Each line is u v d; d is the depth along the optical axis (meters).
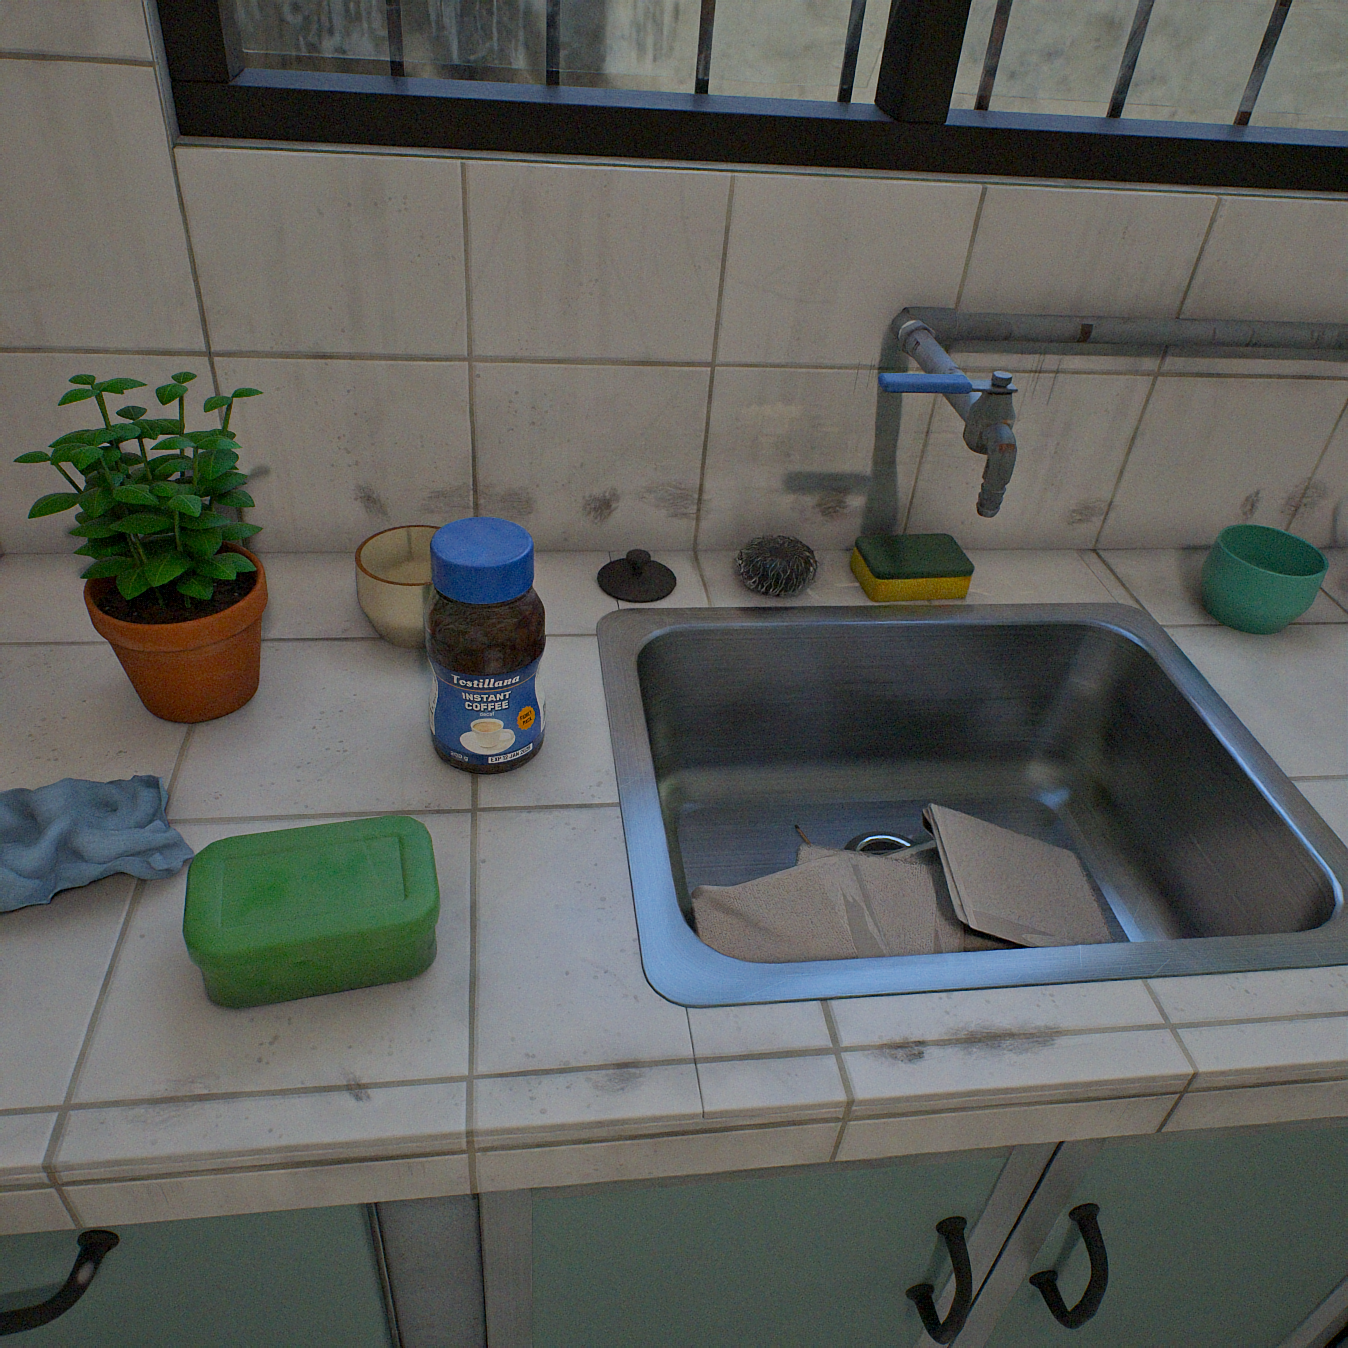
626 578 0.963
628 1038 0.602
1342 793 0.811
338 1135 0.546
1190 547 1.093
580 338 0.883
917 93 0.830
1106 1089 0.610
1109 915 0.926
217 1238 0.608
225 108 0.777
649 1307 0.734
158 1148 0.534
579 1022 0.608
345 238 0.814
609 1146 0.579
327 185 0.790
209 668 0.747
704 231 0.844
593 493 0.970
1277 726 0.871
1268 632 0.975
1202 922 0.867
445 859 0.696
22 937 0.625
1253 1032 0.635
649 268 0.856
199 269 0.814
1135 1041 0.625
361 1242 0.632
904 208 0.853
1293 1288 0.865
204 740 0.767
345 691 0.821
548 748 0.787
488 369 0.889
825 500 1.005
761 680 0.961
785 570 0.950
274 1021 0.594
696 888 0.891
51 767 0.735
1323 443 1.038
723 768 1.008
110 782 0.714
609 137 0.821
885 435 0.972
